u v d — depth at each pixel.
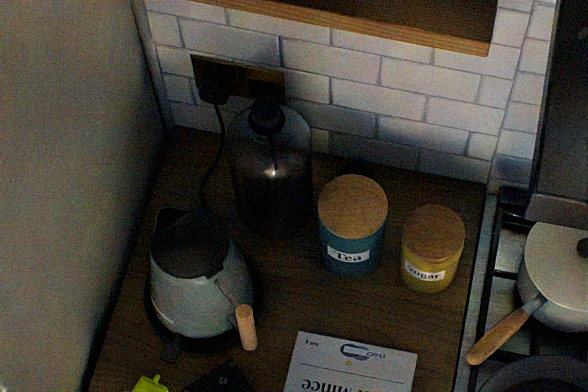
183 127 1.882
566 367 1.688
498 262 1.836
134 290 1.746
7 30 1.184
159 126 1.854
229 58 1.677
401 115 1.733
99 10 1.457
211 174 1.848
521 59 1.554
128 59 1.618
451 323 1.765
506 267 1.833
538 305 1.658
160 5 1.587
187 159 1.856
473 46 1.254
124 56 1.597
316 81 1.689
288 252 1.797
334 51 1.612
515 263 1.838
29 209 1.340
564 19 1.019
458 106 1.684
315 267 1.789
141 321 1.725
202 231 1.565
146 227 1.796
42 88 1.310
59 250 1.474
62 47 1.350
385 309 1.767
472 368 1.709
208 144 1.872
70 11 1.355
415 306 1.773
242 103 1.781
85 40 1.425
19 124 1.262
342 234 1.642
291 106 1.764
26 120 1.280
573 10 1.016
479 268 1.829
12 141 1.251
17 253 1.329
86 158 1.513
